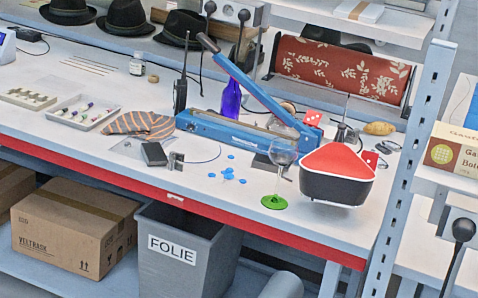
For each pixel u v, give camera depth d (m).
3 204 2.712
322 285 1.797
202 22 2.753
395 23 2.010
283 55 2.505
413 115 1.370
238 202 1.731
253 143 1.979
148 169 1.823
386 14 2.096
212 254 2.180
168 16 2.791
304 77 2.517
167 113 2.169
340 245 1.643
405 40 1.917
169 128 2.068
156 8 2.989
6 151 3.251
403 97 2.477
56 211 2.534
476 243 1.107
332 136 2.137
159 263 2.249
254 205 1.728
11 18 2.874
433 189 1.157
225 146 2.011
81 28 2.829
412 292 1.670
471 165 1.171
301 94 2.479
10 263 2.532
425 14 2.166
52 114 1.993
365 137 2.206
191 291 2.244
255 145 1.979
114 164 1.834
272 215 1.696
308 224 1.680
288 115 1.942
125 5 2.842
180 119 2.051
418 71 2.912
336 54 2.438
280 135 1.977
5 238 2.666
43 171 3.183
